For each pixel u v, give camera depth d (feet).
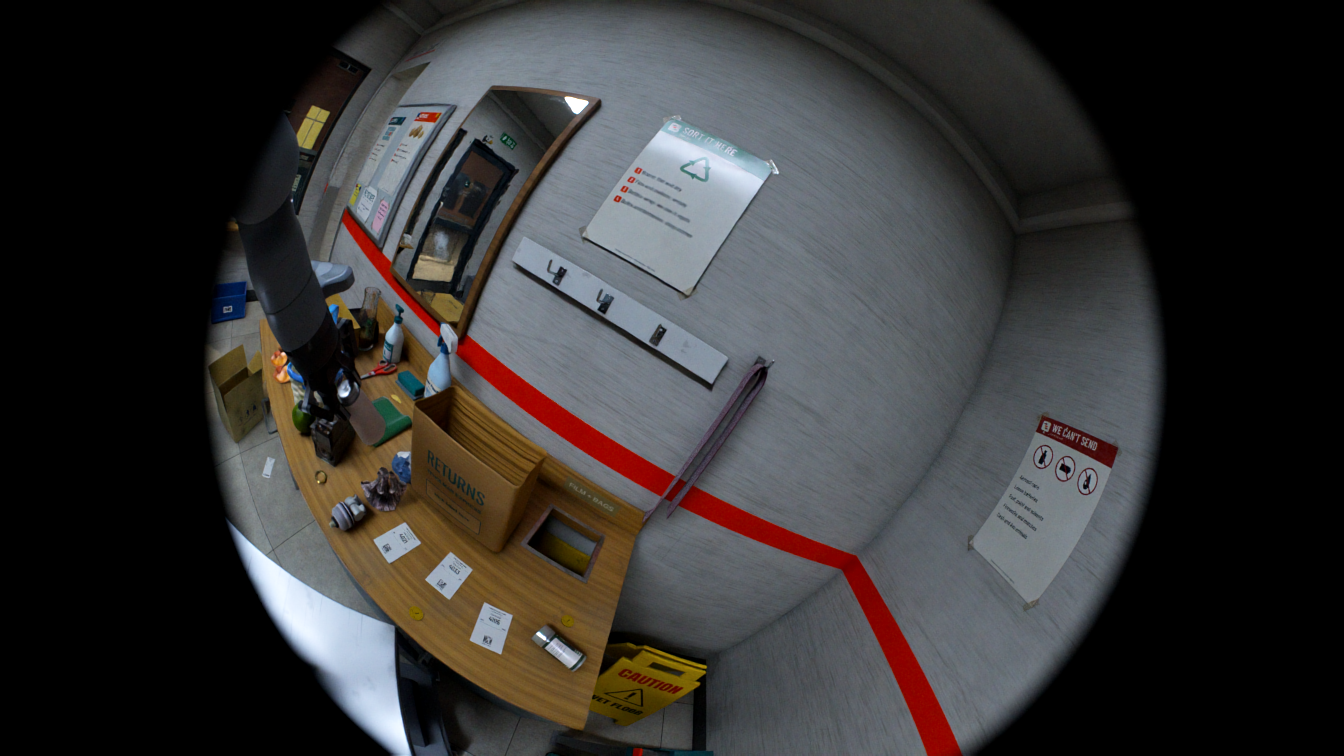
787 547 2.360
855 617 1.770
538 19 1.238
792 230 1.854
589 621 1.257
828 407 2.086
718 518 2.303
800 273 1.912
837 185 1.753
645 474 2.242
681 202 1.834
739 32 1.393
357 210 1.693
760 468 2.199
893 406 2.065
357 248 1.915
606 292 1.924
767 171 1.755
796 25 1.214
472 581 1.013
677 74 1.583
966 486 1.594
